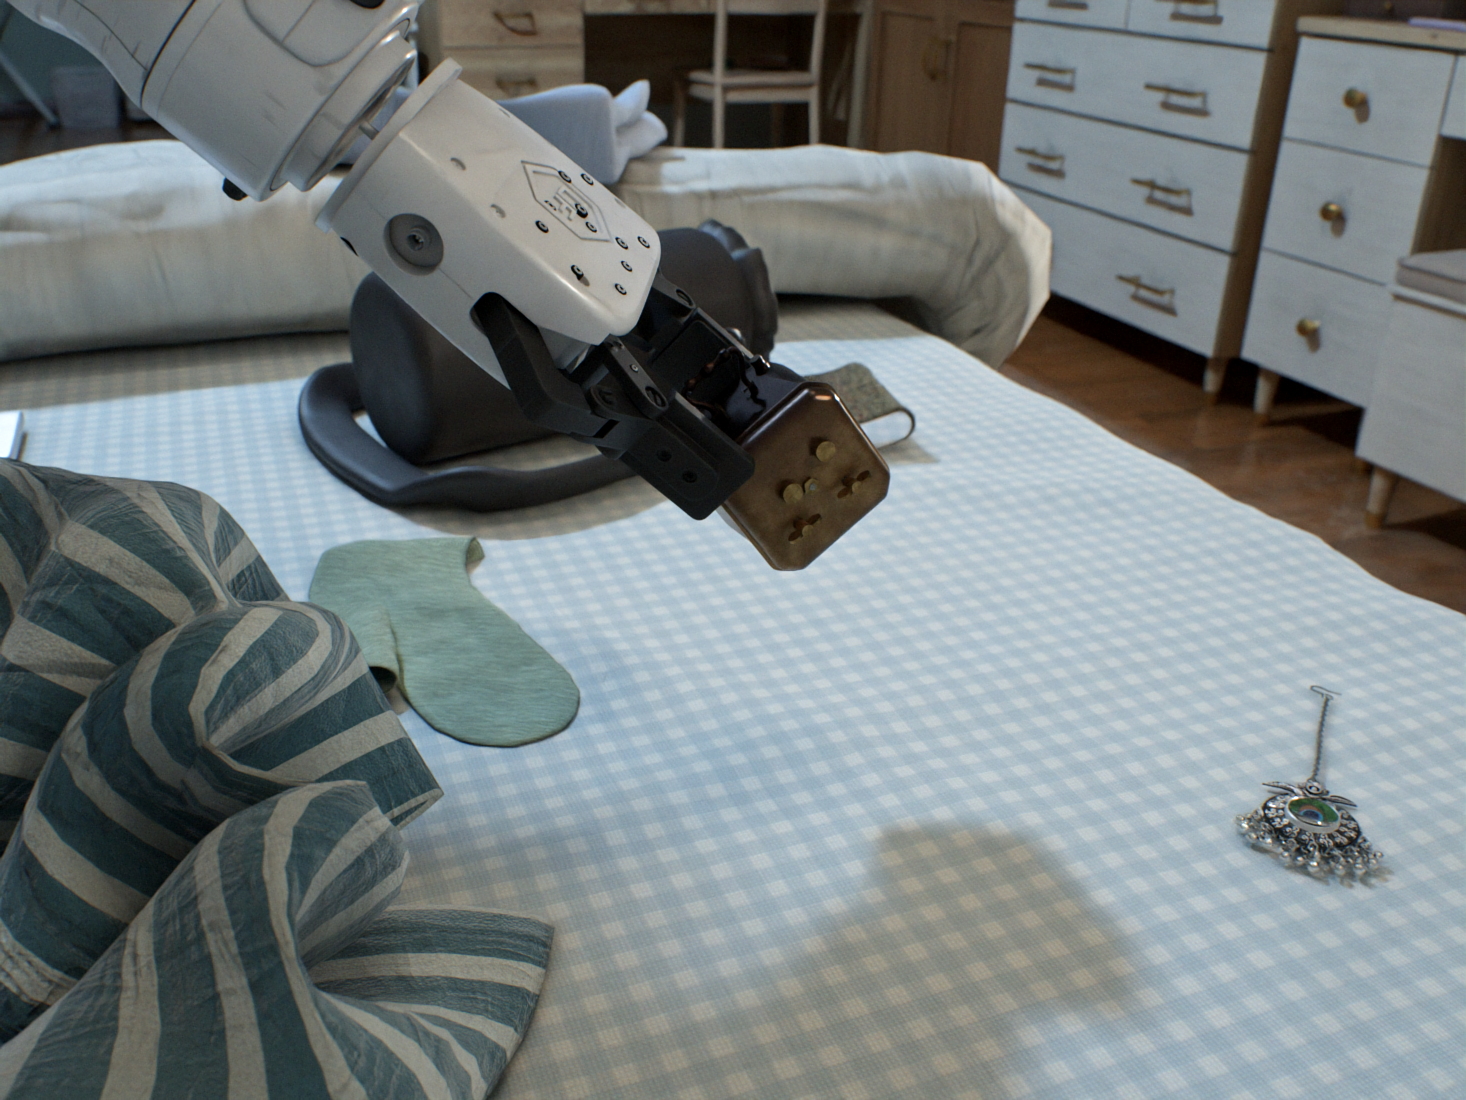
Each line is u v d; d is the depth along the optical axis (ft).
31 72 19.994
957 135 11.569
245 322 3.516
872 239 3.902
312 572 2.357
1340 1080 1.355
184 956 1.122
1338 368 7.553
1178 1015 1.435
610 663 2.091
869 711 1.969
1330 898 1.619
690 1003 1.437
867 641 2.185
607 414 1.411
